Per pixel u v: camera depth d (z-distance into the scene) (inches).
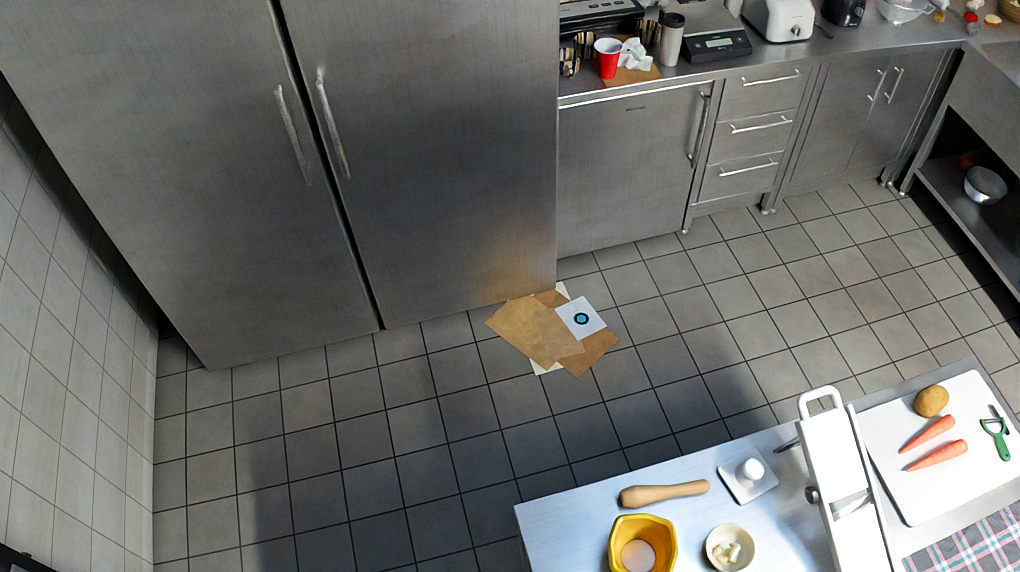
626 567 48.25
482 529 86.33
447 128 76.93
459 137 78.48
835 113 101.81
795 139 104.43
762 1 89.65
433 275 96.96
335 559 84.17
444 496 89.27
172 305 86.40
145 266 79.61
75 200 86.02
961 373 57.78
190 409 98.25
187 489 90.25
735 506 51.63
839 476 47.70
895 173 119.78
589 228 107.59
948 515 49.70
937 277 108.85
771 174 109.79
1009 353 98.72
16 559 43.04
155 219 74.51
